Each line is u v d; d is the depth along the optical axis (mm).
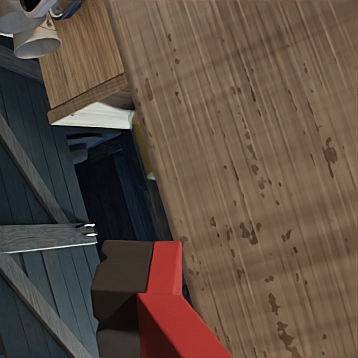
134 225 6478
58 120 879
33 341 2123
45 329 2230
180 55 167
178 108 168
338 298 146
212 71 162
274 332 155
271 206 155
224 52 160
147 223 5567
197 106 165
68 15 587
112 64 825
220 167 162
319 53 147
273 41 153
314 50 147
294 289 152
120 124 1007
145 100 173
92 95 843
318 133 148
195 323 96
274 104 153
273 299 155
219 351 90
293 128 151
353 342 144
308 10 148
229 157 160
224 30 160
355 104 143
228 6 159
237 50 158
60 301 2414
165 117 170
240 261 159
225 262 161
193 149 166
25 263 2254
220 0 160
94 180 6692
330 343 147
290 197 152
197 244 166
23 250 2231
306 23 148
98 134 3570
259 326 157
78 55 855
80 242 2729
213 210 163
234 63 159
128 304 105
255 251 157
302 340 151
